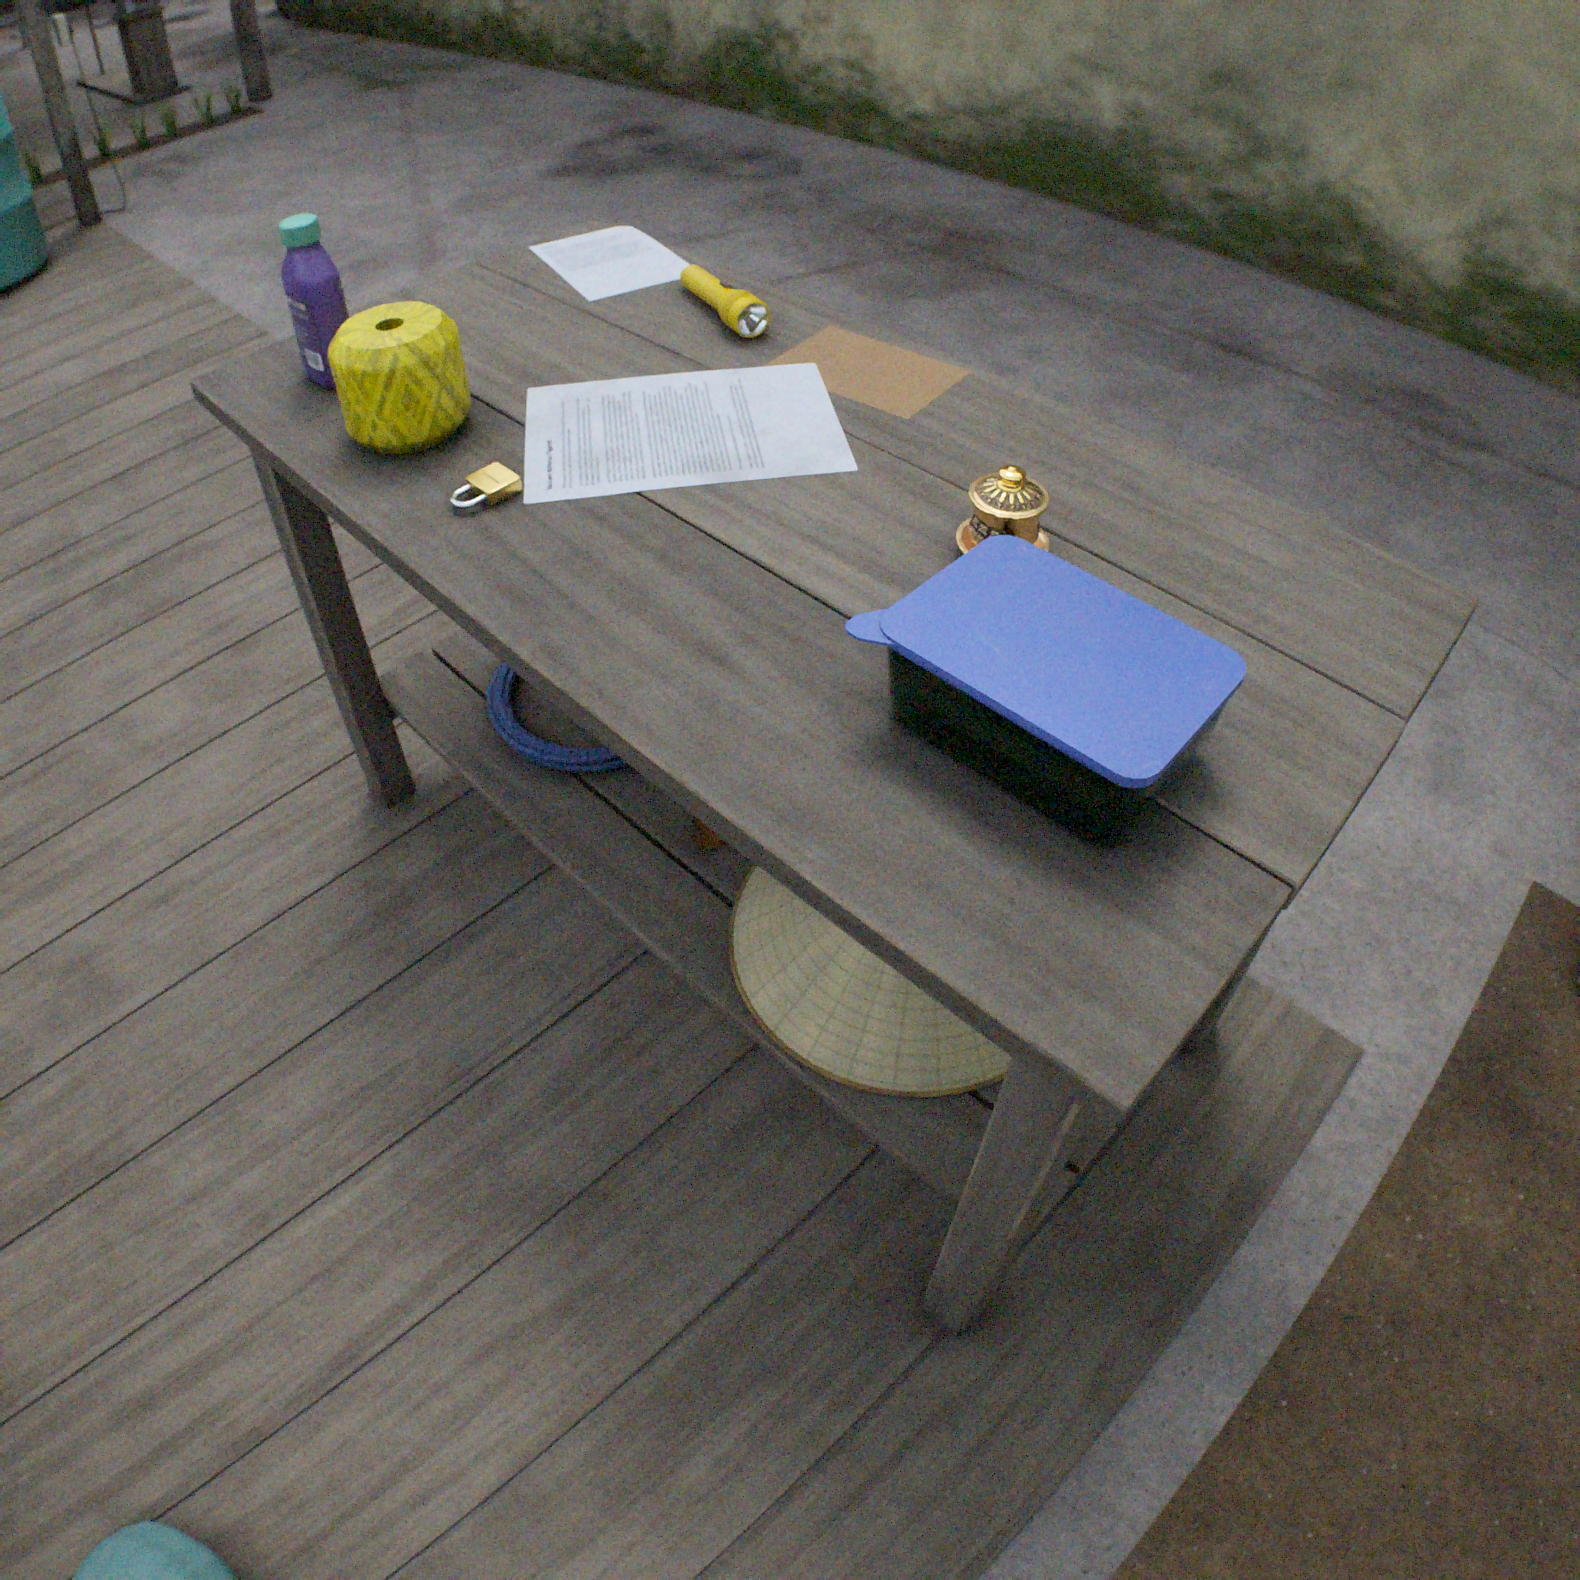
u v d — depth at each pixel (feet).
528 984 4.628
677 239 10.765
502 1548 2.929
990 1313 3.561
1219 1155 3.974
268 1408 3.222
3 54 24.413
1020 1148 2.423
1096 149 11.042
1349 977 4.564
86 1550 2.743
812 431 3.487
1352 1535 2.842
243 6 15.317
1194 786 2.386
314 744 5.677
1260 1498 2.984
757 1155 4.054
